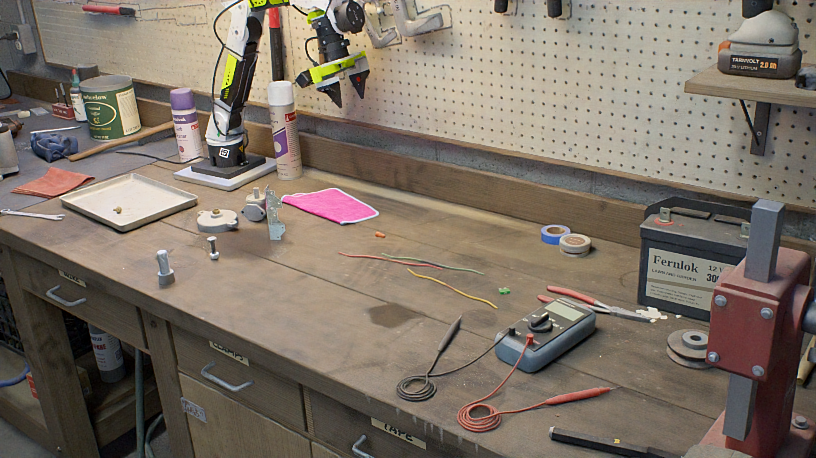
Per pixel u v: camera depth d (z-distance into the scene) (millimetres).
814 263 1406
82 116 2646
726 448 1023
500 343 1264
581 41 1552
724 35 1382
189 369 1613
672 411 1143
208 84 2331
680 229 1329
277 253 1679
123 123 2452
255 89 2208
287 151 2043
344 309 1453
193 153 2224
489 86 1722
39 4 2761
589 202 1648
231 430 1598
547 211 1721
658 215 1384
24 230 1859
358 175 2047
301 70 2067
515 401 1182
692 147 1489
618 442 1061
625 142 1570
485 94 1736
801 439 1034
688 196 1556
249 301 1498
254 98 2224
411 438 1240
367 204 1898
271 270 1609
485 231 1727
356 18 1729
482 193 1815
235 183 2026
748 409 888
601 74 1554
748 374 839
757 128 1399
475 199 1834
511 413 1157
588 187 1688
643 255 1371
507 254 1622
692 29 1412
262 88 2188
